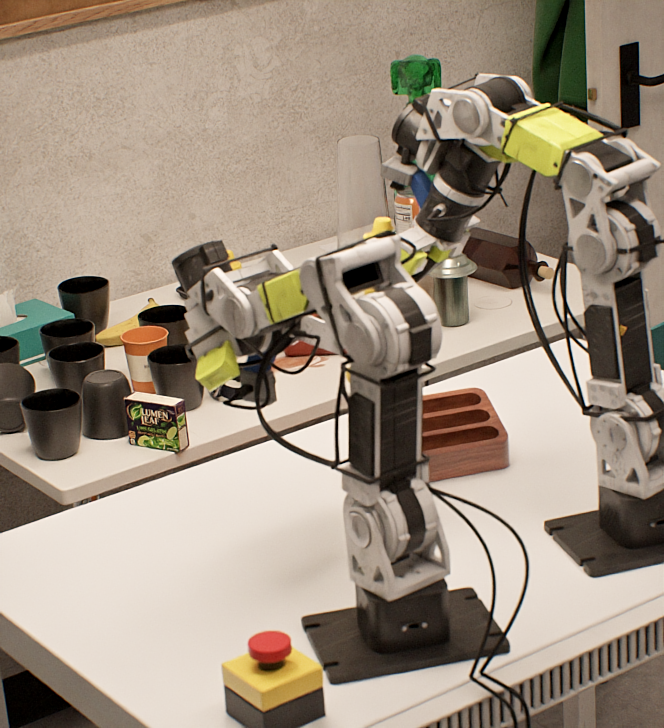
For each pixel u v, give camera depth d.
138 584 2.150
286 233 3.677
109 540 2.252
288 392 3.036
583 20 3.754
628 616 2.020
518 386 2.581
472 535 2.202
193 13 3.436
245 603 2.094
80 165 3.387
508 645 1.961
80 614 2.096
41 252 3.388
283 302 1.943
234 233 3.609
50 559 2.218
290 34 3.564
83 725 3.610
